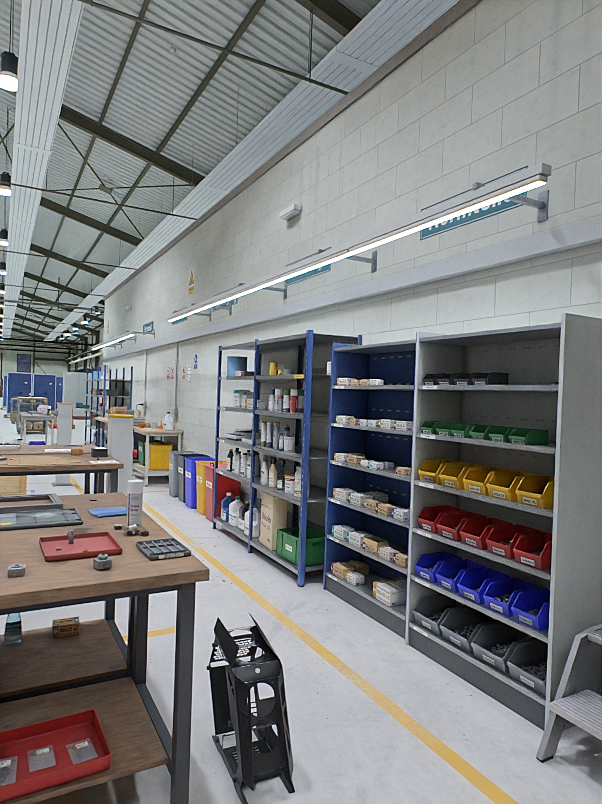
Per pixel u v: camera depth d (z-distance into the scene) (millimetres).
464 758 2298
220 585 4257
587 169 2793
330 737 2408
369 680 2905
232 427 6927
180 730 1842
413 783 2138
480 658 2884
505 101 3264
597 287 2730
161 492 8057
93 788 2050
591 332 2548
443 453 3432
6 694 2262
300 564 4274
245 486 6518
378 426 3750
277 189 5962
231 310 7061
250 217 6595
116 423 5007
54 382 26566
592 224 2697
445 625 3132
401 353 4039
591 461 2574
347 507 4323
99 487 4918
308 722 2513
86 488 5667
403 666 3071
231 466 5816
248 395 5493
